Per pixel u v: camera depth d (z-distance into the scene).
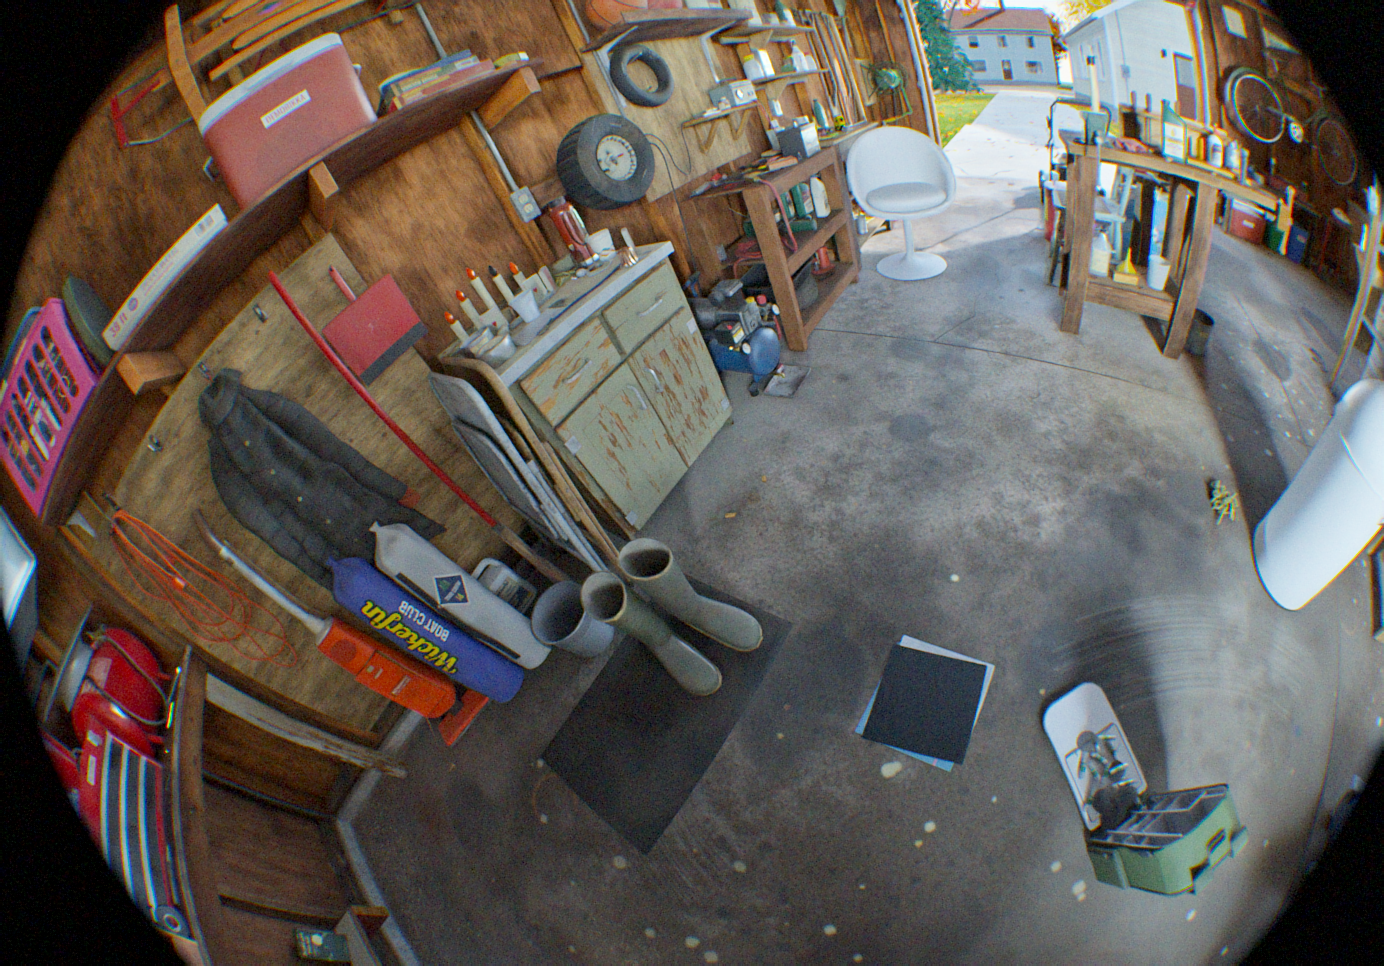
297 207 0.598
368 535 0.933
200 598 0.577
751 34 1.569
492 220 1.185
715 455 1.657
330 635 0.836
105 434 0.274
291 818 0.739
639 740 1.002
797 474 1.453
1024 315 1.591
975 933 0.415
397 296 0.913
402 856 0.830
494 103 0.868
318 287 0.757
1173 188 0.808
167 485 0.484
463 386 0.808
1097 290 1.220
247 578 0.659
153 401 0.449
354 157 0.614
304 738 0.757
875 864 0.624
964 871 0.536
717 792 0.855
